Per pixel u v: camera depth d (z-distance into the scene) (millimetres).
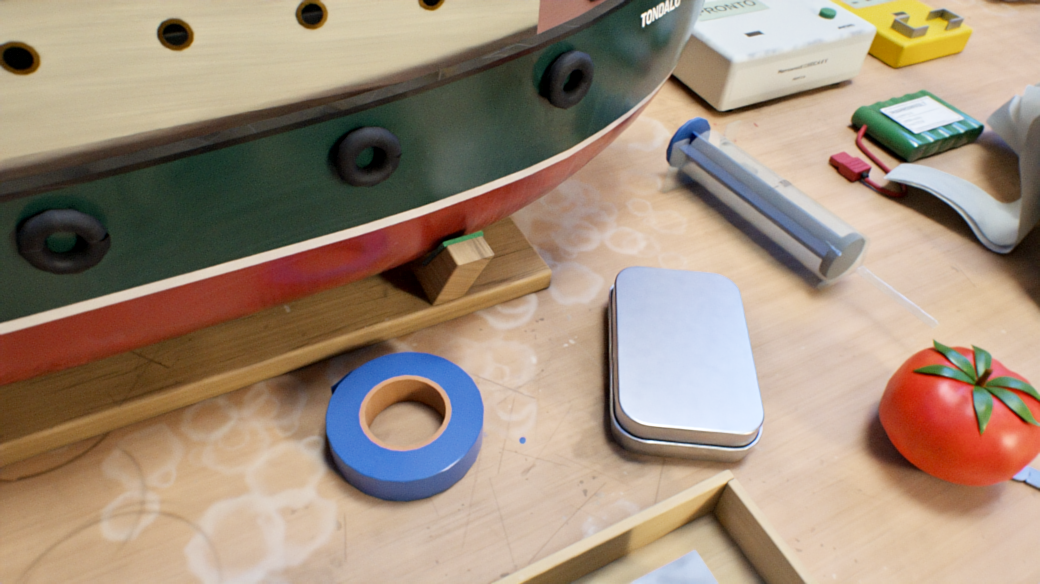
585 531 269
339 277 274
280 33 224
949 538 276
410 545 261
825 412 315
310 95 243
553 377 320
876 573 265
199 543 257
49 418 276
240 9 214
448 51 256
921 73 549
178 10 206
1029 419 264
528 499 277
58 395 284
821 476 292
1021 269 392
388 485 265
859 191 435
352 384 292
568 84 272
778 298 365
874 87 529
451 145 255
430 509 272
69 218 198
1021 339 354
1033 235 414
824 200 426
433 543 262
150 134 230
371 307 327
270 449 286
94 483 271
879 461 299
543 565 233
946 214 424
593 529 270
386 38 242
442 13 245
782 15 504
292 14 222
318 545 259
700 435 281
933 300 370
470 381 297
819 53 488
